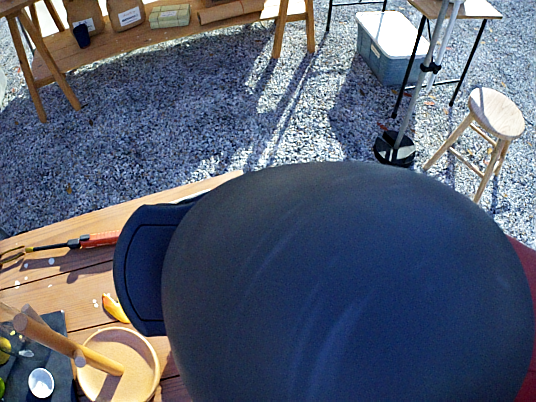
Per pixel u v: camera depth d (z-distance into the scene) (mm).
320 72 2162
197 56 2275
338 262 65
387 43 1930
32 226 1658
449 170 1815
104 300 681
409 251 64
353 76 2147
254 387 65
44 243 745
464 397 61
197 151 1880
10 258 725
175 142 1892
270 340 65
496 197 1711
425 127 1943
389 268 62
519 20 2738
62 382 586
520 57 2377
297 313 64
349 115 1982
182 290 95
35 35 1535
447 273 63
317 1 2616
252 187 100
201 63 2217
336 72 2160
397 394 56
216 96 2064
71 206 1713
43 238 751
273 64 2195
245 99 2043
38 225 1655
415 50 1579
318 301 63
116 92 2106
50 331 379
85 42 1849
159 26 1926
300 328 62
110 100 2069
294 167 103
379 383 57
